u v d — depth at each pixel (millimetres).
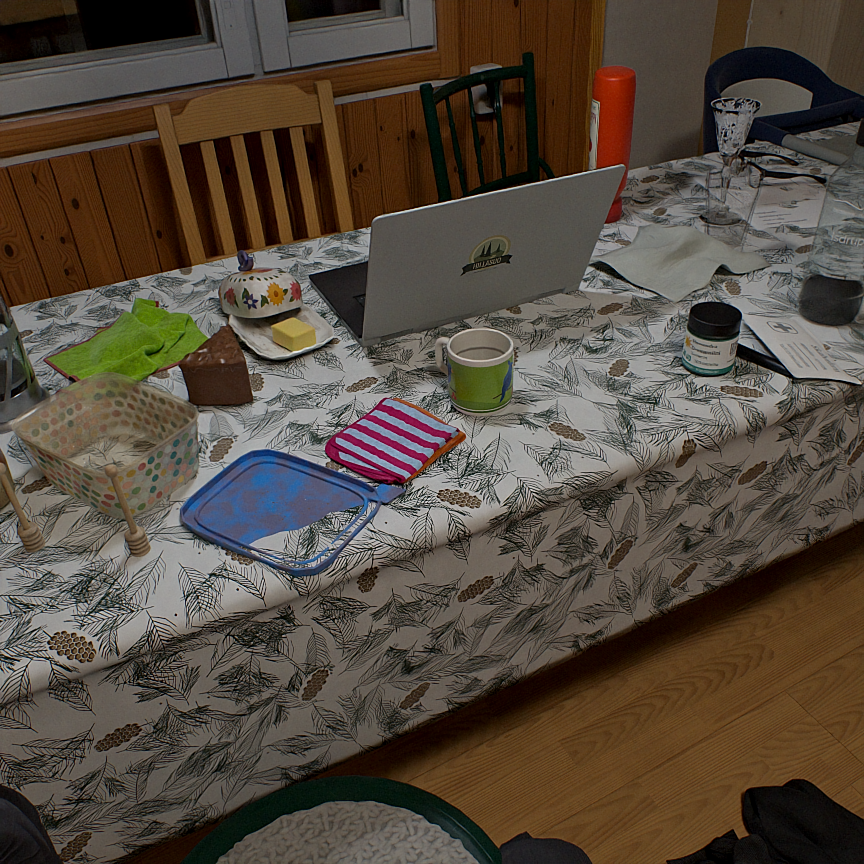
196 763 869
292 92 1760
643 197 1563
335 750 966
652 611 1111
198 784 889
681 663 1593
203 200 2000
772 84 2031
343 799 913
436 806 901
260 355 1112
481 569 905
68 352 1169
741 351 1068
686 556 1074
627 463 914
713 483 1014
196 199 1991
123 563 817
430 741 1481
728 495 1042
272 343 1156
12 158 1768
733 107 1375
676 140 2641
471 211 1003
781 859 1265
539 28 2194
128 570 809
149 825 893
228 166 1987
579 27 2250
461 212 997
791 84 2030
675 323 1162
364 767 1445
